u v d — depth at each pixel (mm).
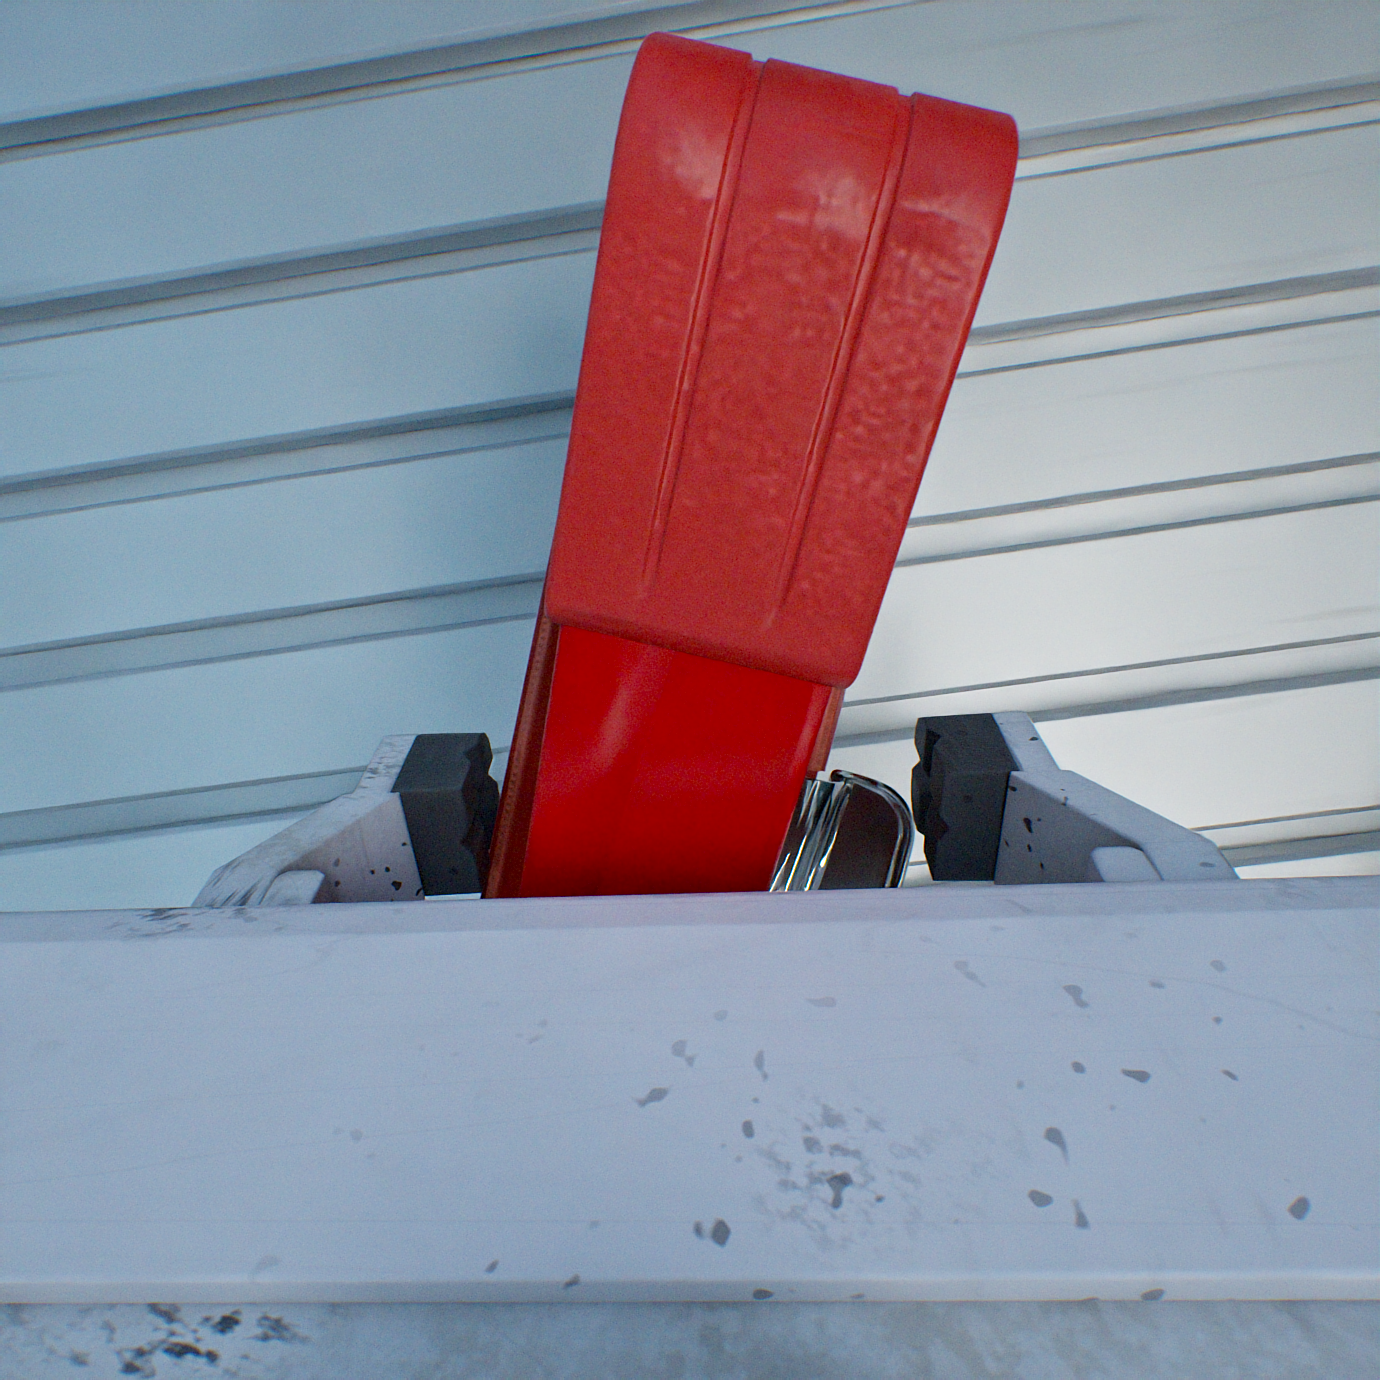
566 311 227
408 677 237
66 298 234
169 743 242
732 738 101
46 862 247
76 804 245
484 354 229
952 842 128
